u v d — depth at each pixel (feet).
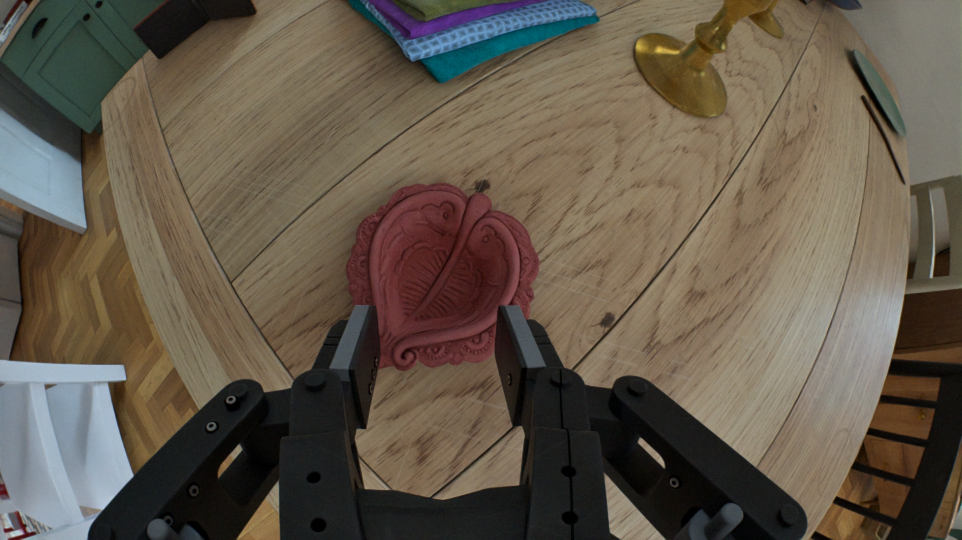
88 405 1.894
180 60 0.628
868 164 0.803
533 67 0.676
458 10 0.556
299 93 0.623
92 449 1.787
